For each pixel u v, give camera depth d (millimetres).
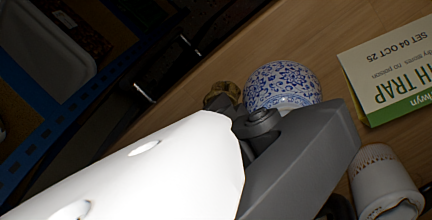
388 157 253
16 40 550
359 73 218
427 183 300
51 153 754
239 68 260
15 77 344
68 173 773
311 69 249
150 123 316
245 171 51
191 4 1104
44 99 371
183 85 280
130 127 342
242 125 80
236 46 248
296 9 219
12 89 333
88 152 877
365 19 212
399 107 188
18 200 536
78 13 659
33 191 649
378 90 203
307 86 223
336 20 218
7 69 338
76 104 416
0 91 339
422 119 257
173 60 1270
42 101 367
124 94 1185
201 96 284
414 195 206
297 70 234
